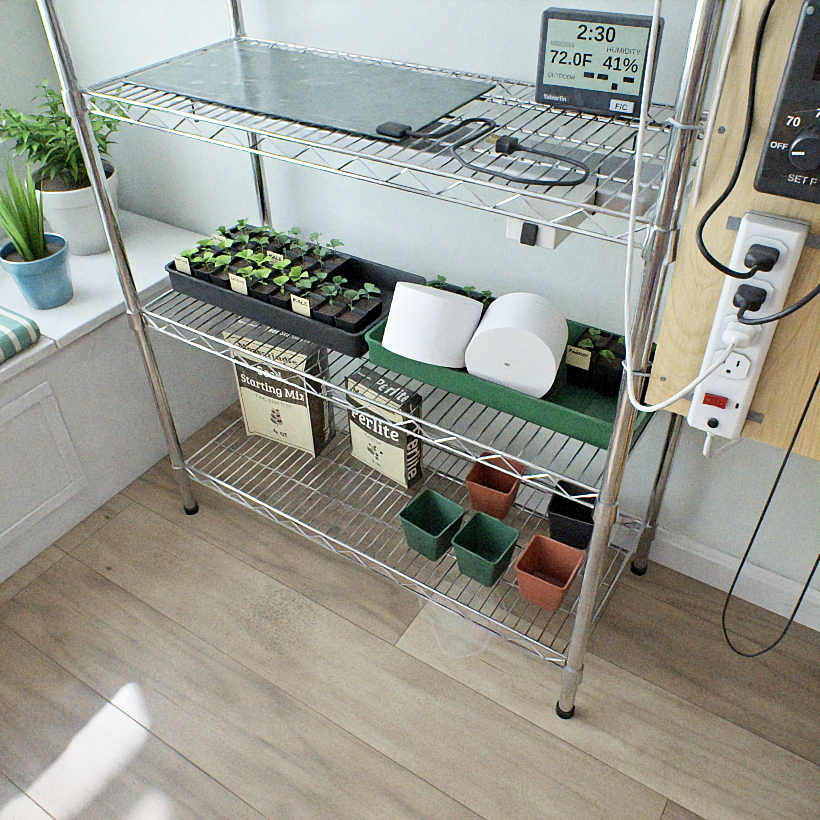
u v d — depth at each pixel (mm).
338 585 1536
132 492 1752
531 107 1030
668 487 1457
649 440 1421
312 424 1561
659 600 1491
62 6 1655
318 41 1346
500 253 1378
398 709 1328
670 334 805
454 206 1377
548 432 1550
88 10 1618
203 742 1290
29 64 1729
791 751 1256
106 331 1571
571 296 1344
